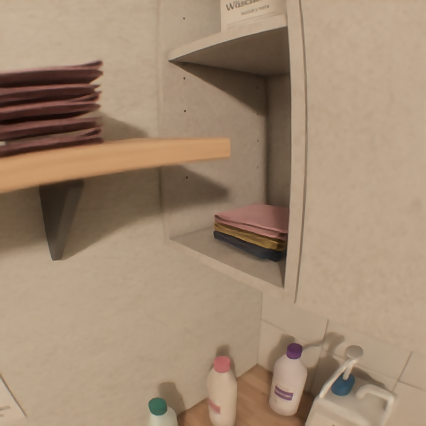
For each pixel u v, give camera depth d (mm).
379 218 265
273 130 700
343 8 234
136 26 462
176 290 652
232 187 666
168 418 544
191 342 717
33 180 185
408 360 535
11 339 409
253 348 923
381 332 277
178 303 663
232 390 635
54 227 354
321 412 523
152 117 532
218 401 643
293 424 678
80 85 254
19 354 420
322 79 280
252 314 871
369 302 286
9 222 392
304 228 339
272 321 869
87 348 521
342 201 295
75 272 485
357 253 291
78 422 519
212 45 404
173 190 563
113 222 521
